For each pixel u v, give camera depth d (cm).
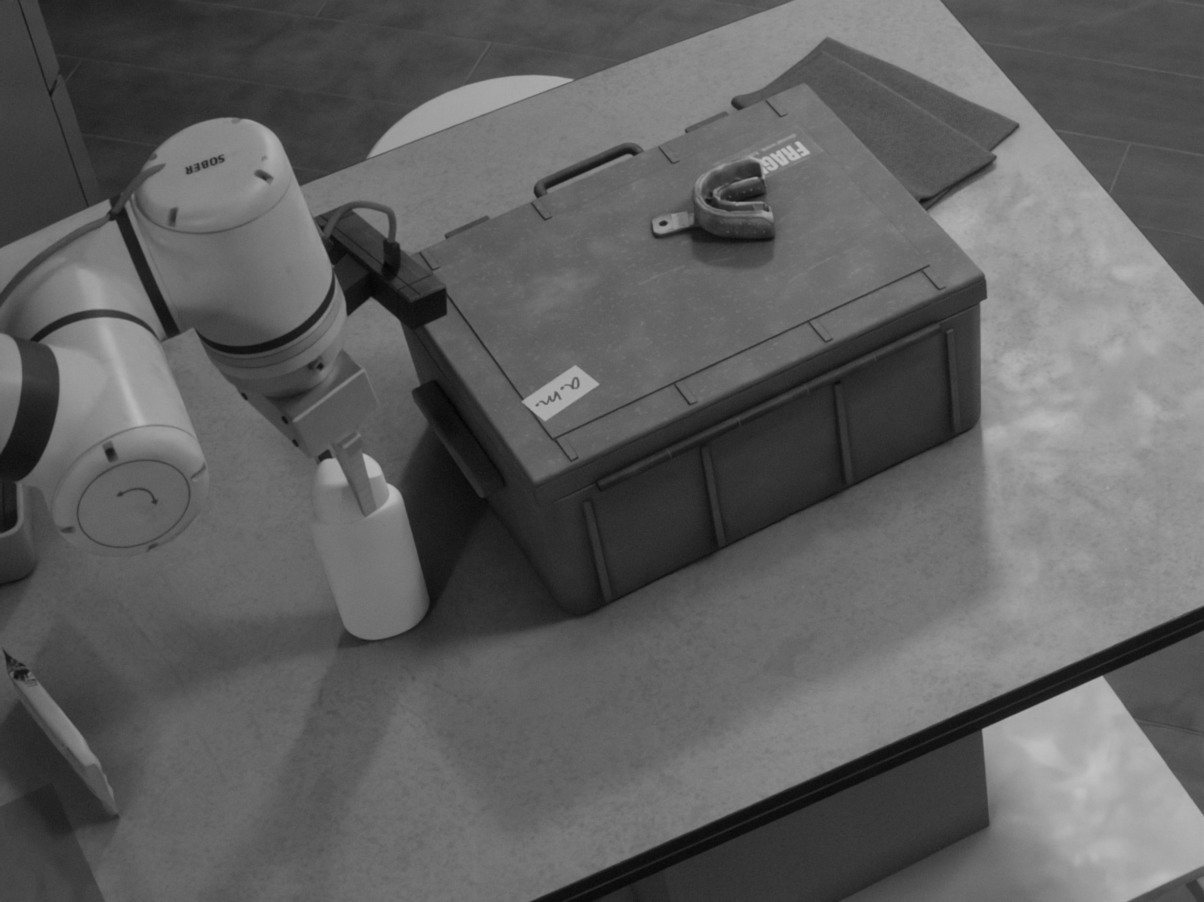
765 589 215.9
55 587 219.7
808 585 215.9
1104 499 219.9
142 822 204.9
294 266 182.2
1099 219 239.5
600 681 211.1
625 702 209.8
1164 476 221.0
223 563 220.3
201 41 397.0
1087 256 236.7
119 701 212.1
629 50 389.2
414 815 204.2
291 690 212.0
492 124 251.4
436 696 211.0
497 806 204.4
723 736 207.4
